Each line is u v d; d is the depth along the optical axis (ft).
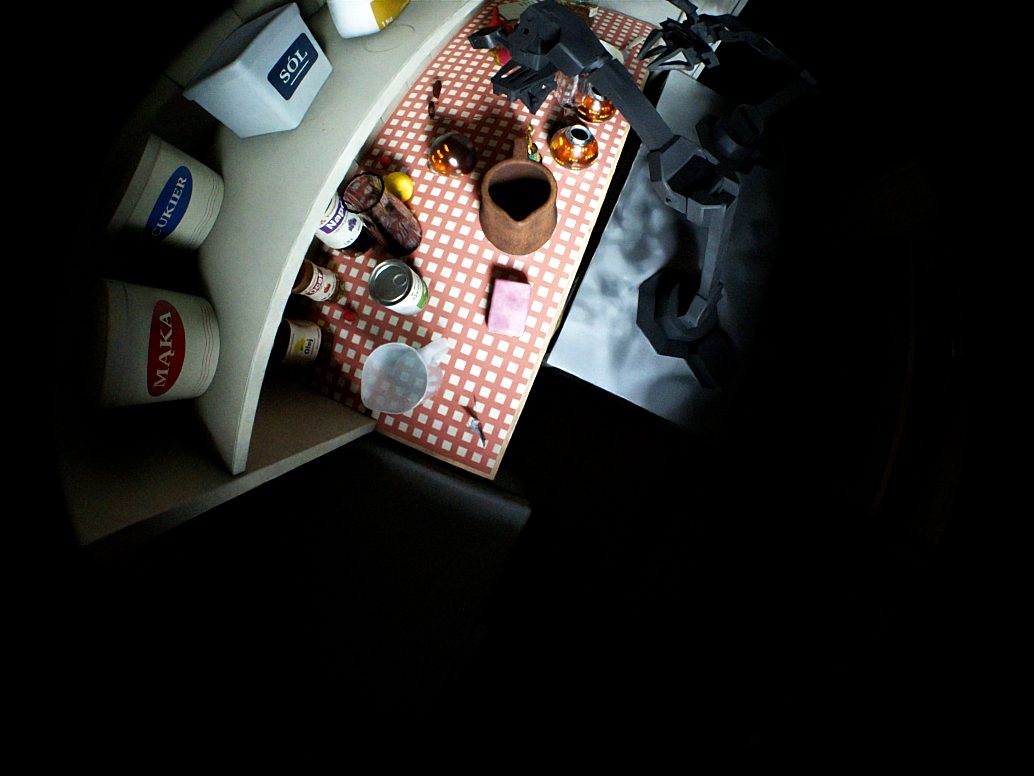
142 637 0.625
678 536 4.973
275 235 0.798
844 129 4.610
